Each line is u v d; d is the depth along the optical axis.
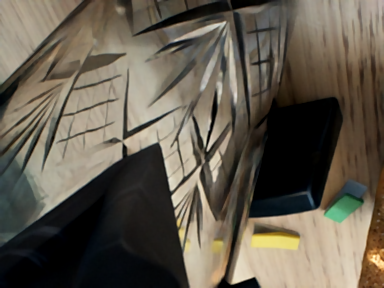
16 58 0.293
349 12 0.224
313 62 0.244
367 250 0.215
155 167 0.103
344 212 0.294
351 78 0.244
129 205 0.077
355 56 0.236
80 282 0.063
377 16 0.222
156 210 0.088
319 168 0.230
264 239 0.325
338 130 0.252
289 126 0.253
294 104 0.262
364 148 0.268
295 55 0.244
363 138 0.264
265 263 0.355
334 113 0.248
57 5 0.262
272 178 0.235
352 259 0.328
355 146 0.269
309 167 0.229
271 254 0.347
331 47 0.236
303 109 0.256
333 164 0.281
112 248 0.065
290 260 0.346
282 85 0.256
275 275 0.361
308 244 0.330
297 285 0.362
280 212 0.235
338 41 0.233
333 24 0.229
